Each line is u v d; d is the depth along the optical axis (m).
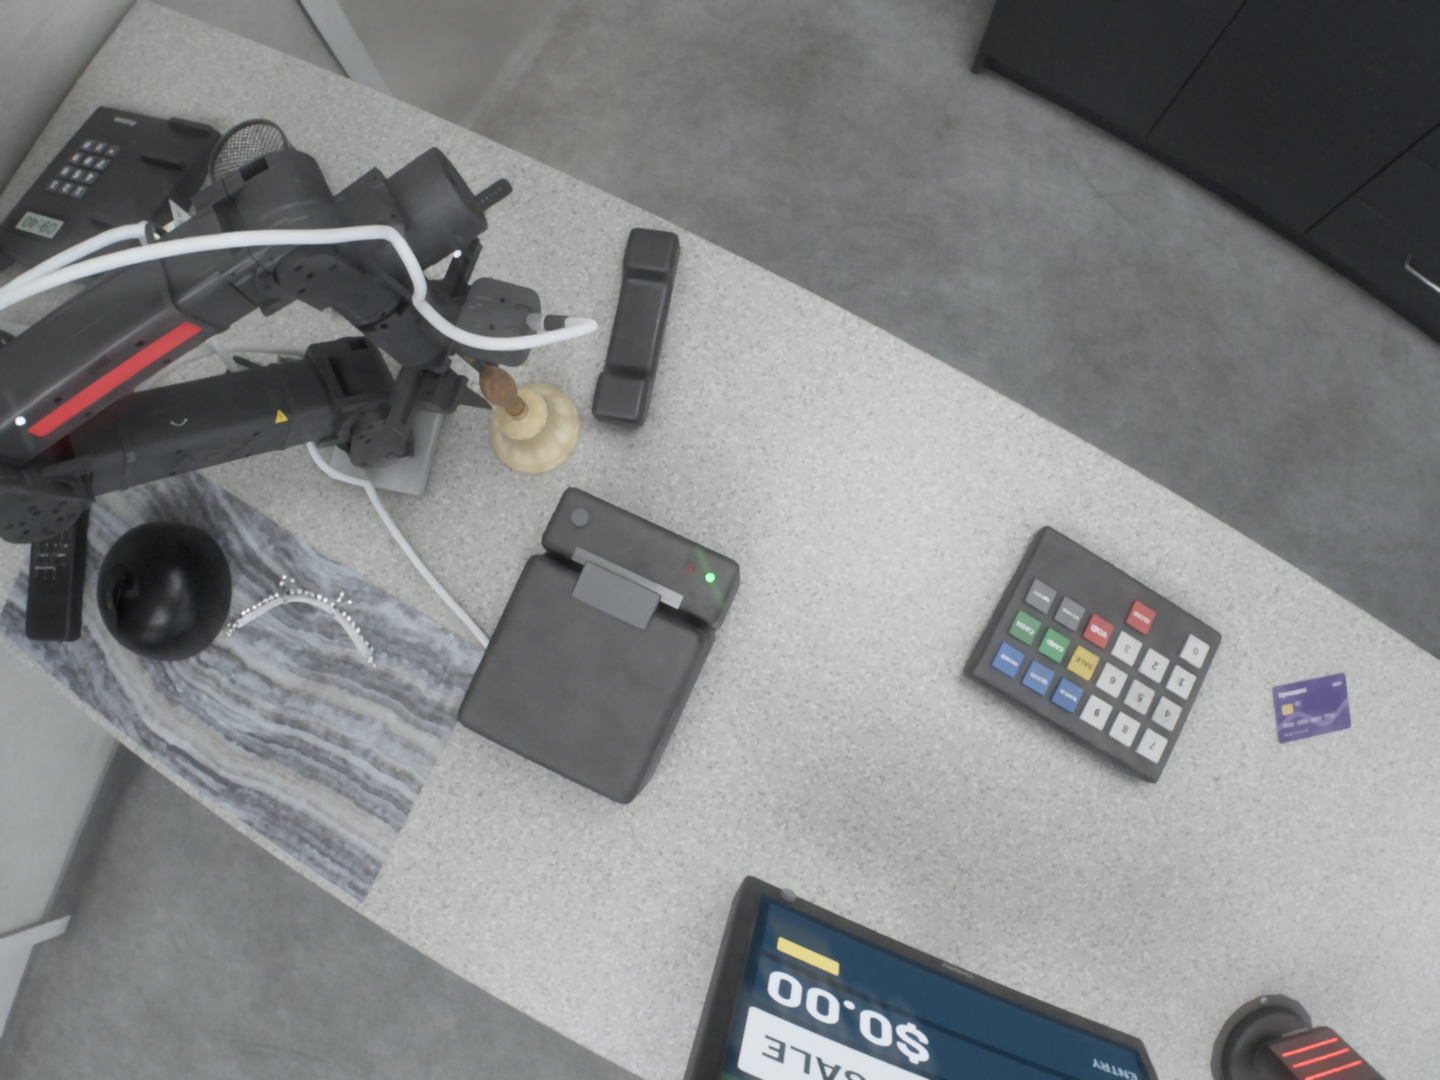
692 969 0.762
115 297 0.442
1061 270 1.834
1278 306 1.828
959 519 0.809
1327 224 1.665
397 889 0.769
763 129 1.873
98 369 0.443
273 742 0.783
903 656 0.795
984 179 1.859
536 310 0.575
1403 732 0.784
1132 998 0.756
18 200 0.856
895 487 0.813
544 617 0.659
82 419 0.472
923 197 1.853
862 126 1.874
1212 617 0.798
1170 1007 0.754
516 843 0.775
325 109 0.863
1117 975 0.759
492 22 1.911
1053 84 1.763
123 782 1.692
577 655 0.656
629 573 0.674
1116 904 0.767
